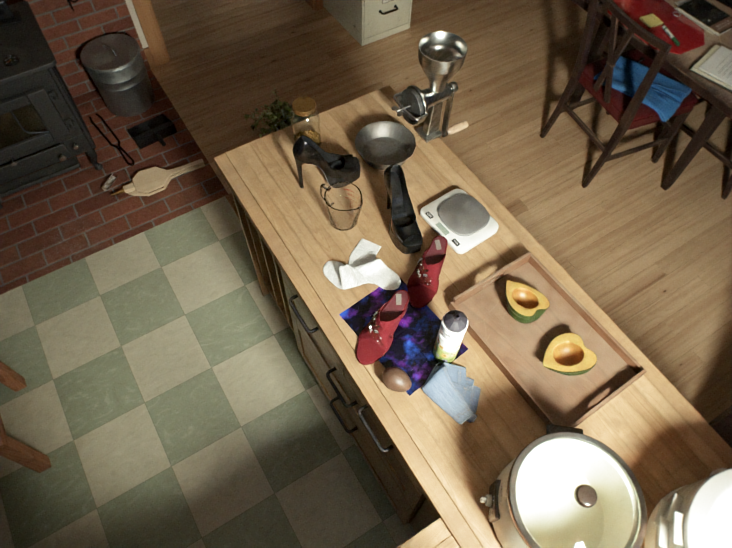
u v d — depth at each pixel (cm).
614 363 143.8
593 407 133.3
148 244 273.1
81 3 291.9
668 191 294.7
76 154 281.8
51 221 280.0
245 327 249.6
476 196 173.9
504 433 134.6
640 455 132.1
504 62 349.7
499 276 156.4
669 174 287.0
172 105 325.8
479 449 132.5
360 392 141.5
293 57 350.1
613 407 138.3
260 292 259.3
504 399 139.1
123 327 249.0
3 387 233.4
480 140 313.1
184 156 304.4
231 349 243.9
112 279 262.2
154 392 233.1
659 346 246.7
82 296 257.2
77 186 292.6
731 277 266.4
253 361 241.0
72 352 242.3
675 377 239.0
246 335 247.6
